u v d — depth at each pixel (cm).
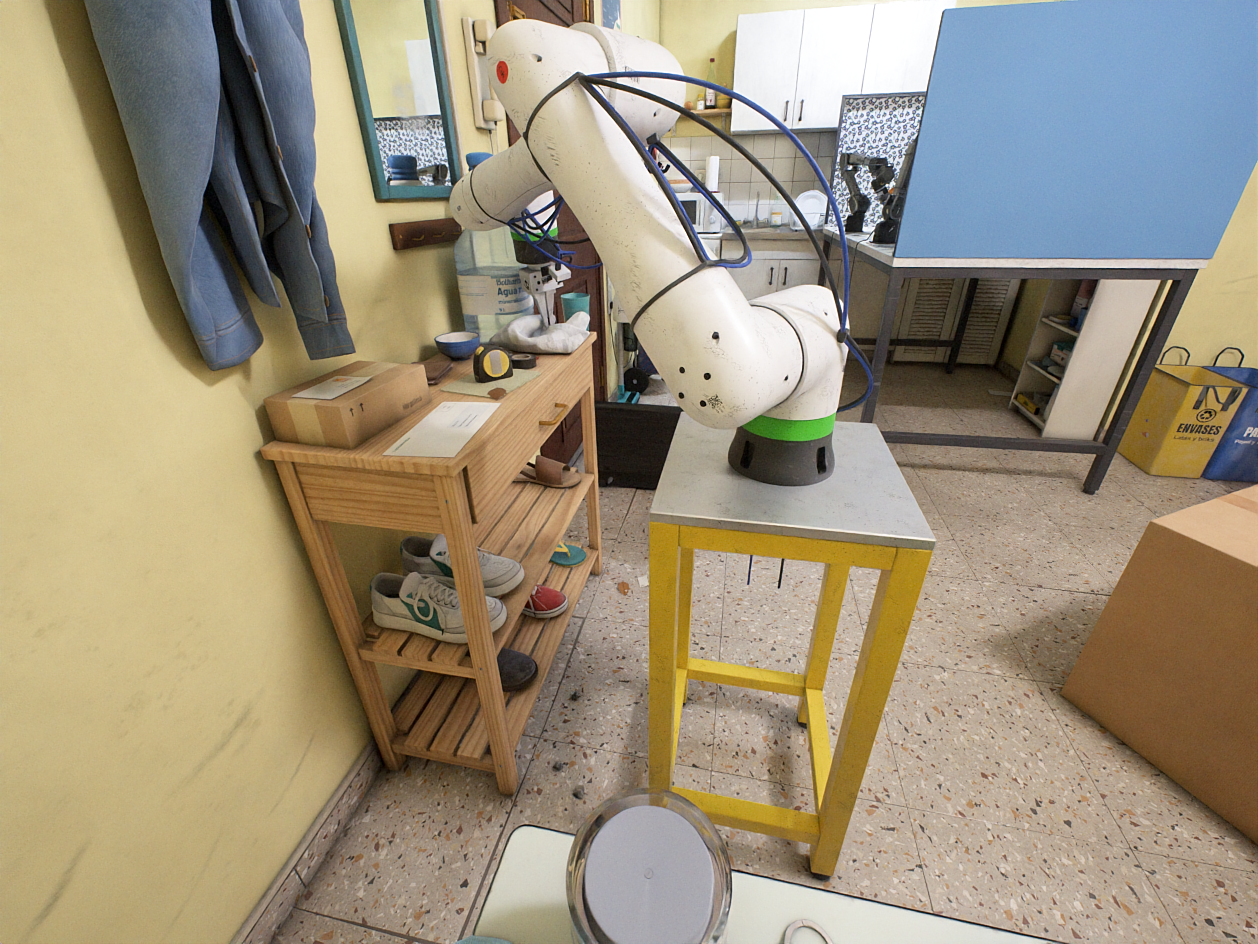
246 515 80.5
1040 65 158.3
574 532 198.1
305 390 81.5
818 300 65.6
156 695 69.6
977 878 97.5
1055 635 149.4
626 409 194.2
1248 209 209.1
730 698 132.6
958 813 107.6
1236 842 102.1
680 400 58.2
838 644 147.8
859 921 32.2
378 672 115.5
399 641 100.1
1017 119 164.9
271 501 84.8
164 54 53.2
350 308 98.4
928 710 128.8
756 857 101.1
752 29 330.6
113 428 62.3
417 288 118.1
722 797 97.7
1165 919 91.6
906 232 183.9
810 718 111.9
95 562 61.6
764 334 55.7
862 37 321.7
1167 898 94.3
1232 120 156.6
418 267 117.9
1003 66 159.8
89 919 64.0
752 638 150.2
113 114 59.8
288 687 91.2
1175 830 104.2
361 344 102.1
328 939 91.0
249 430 79.9
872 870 98.9
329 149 90.6
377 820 108.1
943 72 162.8
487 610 91.9
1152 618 111.1
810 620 156.1
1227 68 151.8
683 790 98.9
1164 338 186.5
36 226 54.1
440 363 112.1
